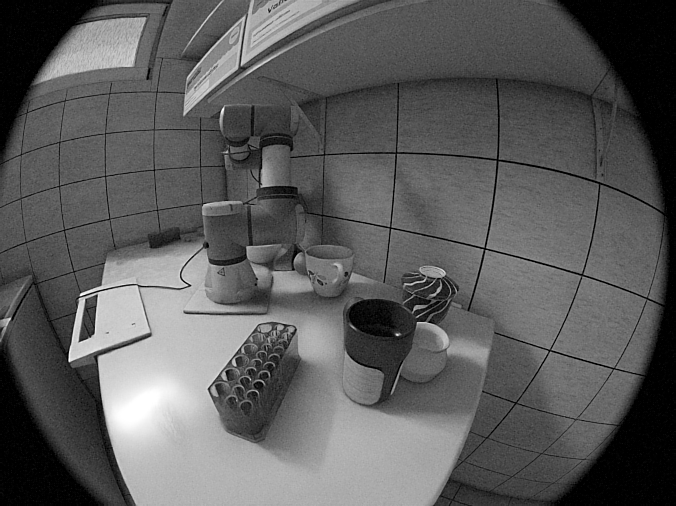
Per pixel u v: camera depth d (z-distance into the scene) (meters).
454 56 0.294
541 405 0.361
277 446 0.191
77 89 0.410
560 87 0.226
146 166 0.832
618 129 0.147
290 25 0.293
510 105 0.325
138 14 0.453
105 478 0.267
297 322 0.423
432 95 0.433
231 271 0.452
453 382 0.273
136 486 0.090
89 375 0.685
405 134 0.507
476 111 0.381
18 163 0.263
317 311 0.462
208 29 0.583
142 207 0.868
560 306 0.335
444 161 0.464
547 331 0.360
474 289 0.480
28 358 0.228
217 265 0.445
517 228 0.387
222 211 0.413
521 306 0.404
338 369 0.312
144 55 0.626
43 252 0.484
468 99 0.383
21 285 0.318
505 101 0.330
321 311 0.463
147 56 0.642
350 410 0.243
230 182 1.148
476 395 0.243
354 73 0.446
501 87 0.323
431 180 0.496
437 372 0.267
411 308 0.383
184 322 0.387
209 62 0.523
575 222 0.291
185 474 0.132
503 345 0.443
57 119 0.388
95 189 0.663
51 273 0.530
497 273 0.435
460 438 0.186
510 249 0.406
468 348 0.340
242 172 1.043
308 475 0.160
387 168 0.565
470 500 0.449
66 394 0.402
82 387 0.601
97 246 0.722
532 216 0.359
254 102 0.653
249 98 0.609
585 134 0.224
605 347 0.236
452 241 0.497
